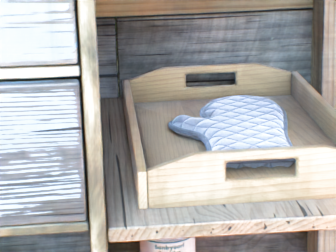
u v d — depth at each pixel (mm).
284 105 1317
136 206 975
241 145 1056
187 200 968
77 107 868
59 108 867
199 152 957
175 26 1419
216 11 1418
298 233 1549
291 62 1455
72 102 866
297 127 1210
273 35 1439
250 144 1059
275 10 1434
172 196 965
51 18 840
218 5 1415
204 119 1164
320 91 1393
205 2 1412
